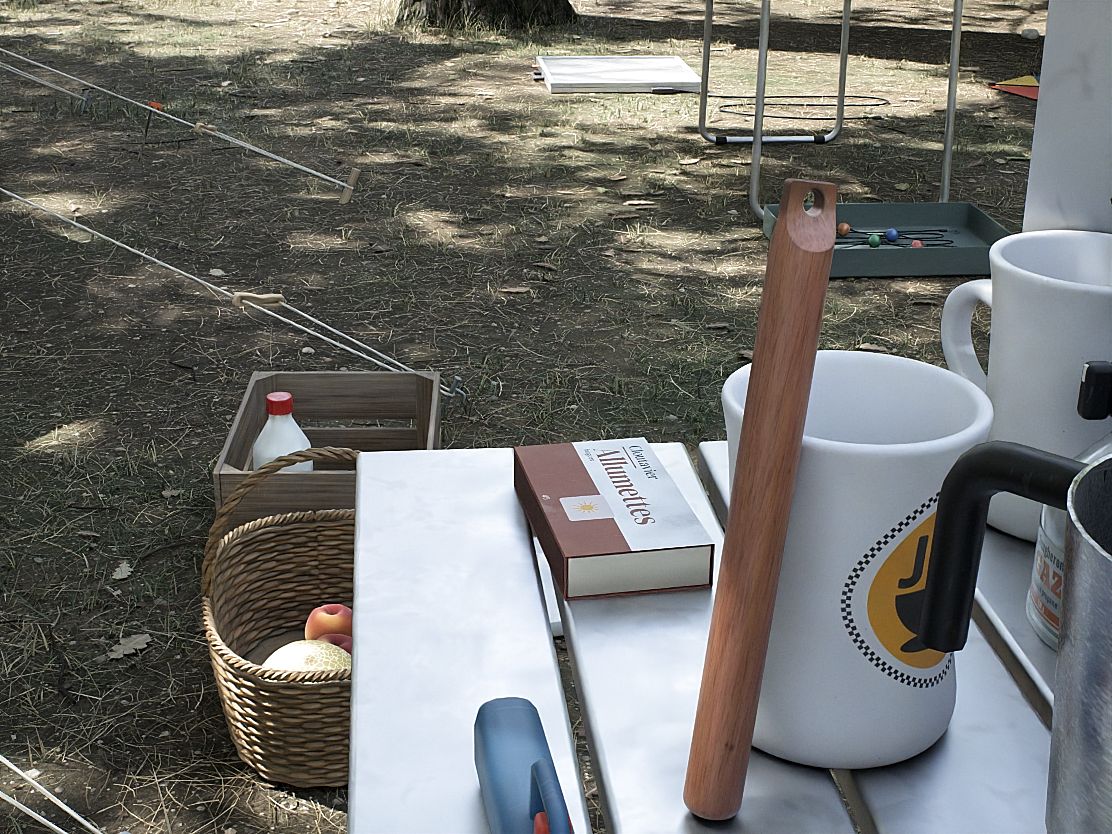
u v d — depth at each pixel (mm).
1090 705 337
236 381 3037
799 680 527
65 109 5385
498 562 675
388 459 773
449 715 566
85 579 2300
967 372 751
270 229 4017
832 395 567
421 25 6906
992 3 8079
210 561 1889
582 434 2808
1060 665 354
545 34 6939
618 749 548
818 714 527
